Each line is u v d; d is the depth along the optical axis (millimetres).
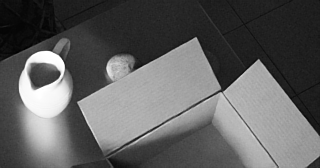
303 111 2836
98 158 1774
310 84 2885
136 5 1952
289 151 1640
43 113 1749
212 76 1704
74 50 1886
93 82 1854
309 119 2824
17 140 1779
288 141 1642
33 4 2736
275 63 2912
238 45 2933
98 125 1623
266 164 1682
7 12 2591
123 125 1639
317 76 2901
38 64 1736
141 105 1653
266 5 3016
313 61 2927
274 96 1661
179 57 1682
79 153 1776
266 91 1669
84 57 1880
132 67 1838
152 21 1936
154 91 1663
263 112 1669
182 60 1684
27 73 1690
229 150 1798
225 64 1899
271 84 1666
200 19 1948
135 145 1664
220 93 1713
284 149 1644
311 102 2854
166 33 1924
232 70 1893
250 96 1684
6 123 1795
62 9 2946
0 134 1782
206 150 1794
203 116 1762
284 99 1652
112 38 1908
